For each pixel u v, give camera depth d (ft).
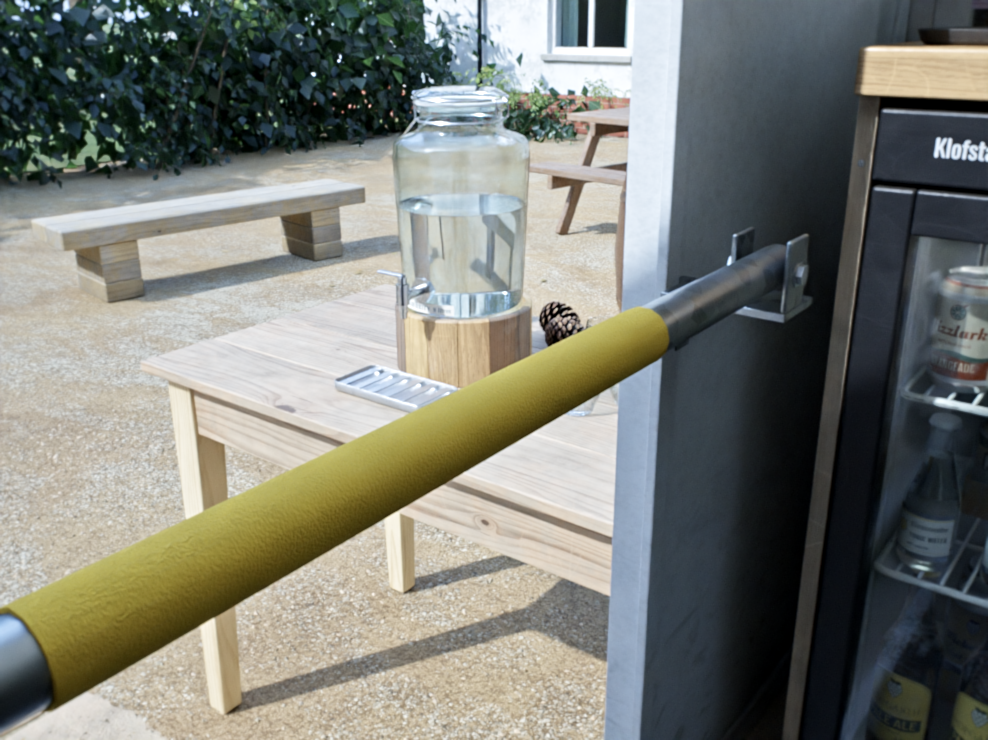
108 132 27.164
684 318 2.000
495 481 4.281
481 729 6.470
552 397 1.620
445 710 6.649
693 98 2.595
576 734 6.418
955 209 2.671
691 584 3.386
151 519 9.193
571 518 4.047
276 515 1.183
